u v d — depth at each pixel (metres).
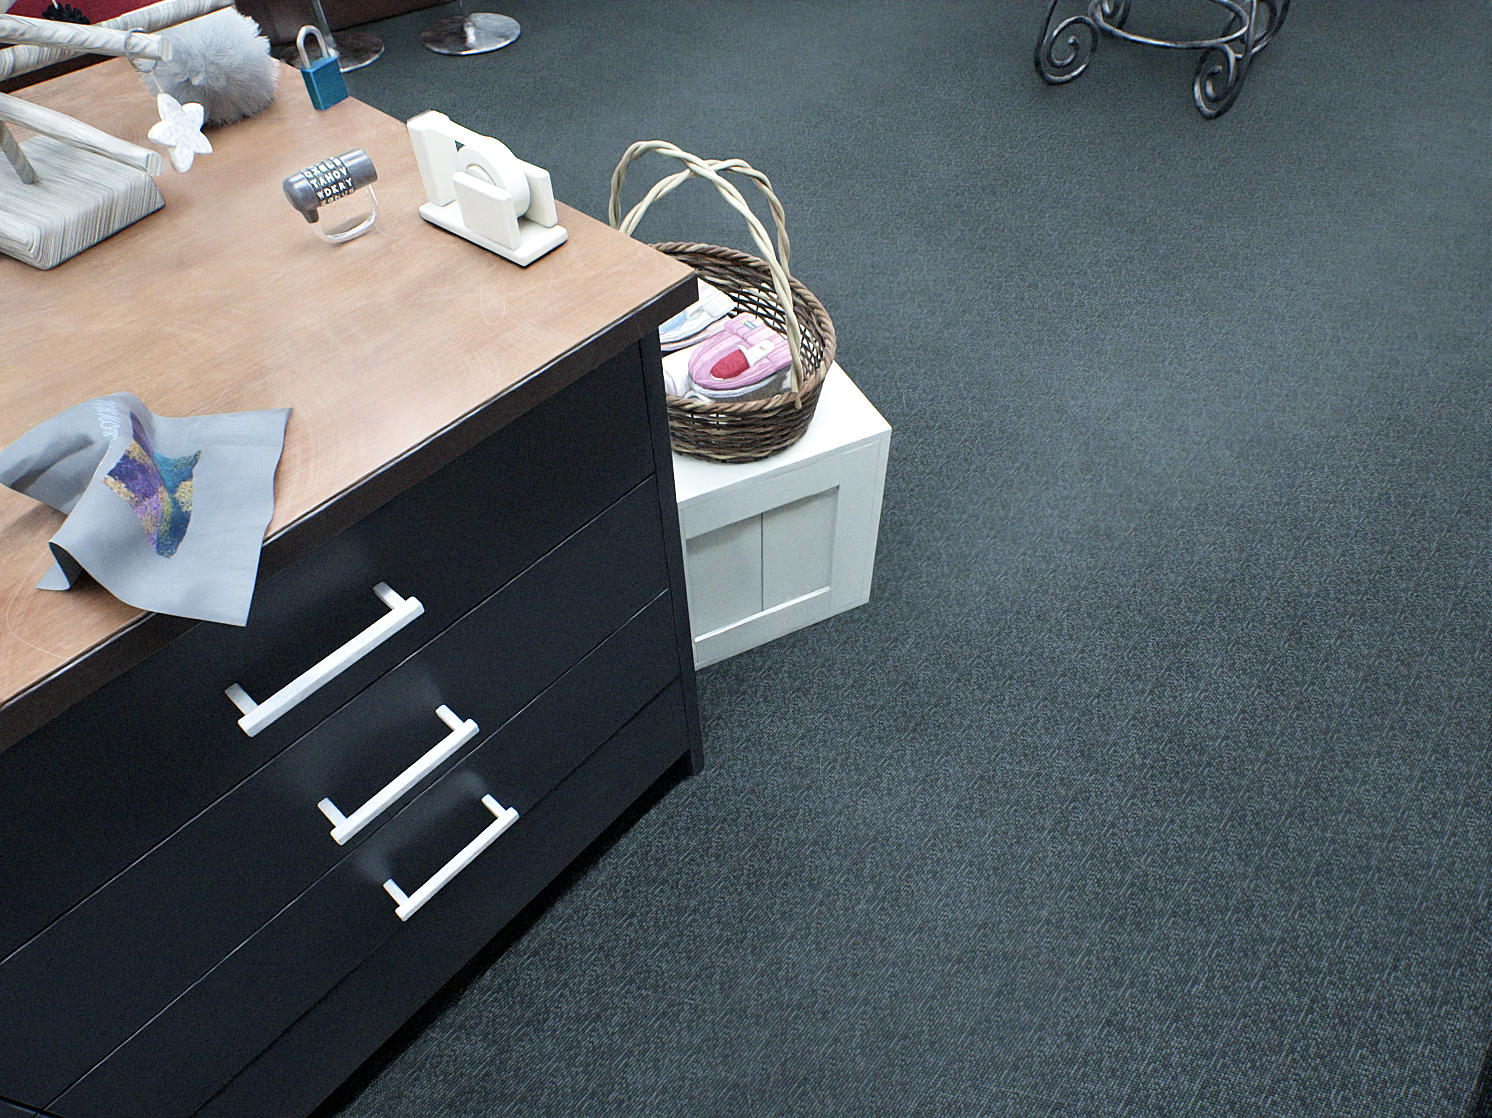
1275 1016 1.245
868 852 1.402
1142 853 1.392
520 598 0.907
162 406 0.706
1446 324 2.200
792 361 1.220
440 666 0.868
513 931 1.338
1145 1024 1.242
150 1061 0.842
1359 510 1.826
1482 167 2.664
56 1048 0.748
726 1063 1.222
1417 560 1.742
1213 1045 1.224
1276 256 2.396
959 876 1.376
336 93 1.028
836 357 2.167
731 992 1.279
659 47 3.321
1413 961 1.286
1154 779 1.469
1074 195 2.611
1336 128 2.831
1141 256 2.409
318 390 0.715
